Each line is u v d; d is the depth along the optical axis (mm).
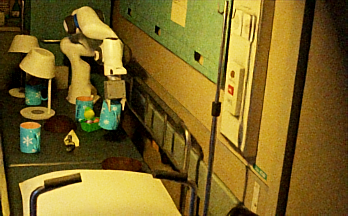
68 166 2659
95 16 3032
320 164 1707
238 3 2060
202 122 2548
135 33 3578
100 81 4105
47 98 3500
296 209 1842
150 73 3288
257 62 1949
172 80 2924
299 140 1819
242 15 2013
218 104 1982
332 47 1636
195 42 2493
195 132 2626
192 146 2665
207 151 2493
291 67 1793
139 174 2354
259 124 2024
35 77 3805
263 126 2005
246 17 1982
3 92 3660
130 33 3693
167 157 2940
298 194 1829
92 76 4077
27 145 2754
